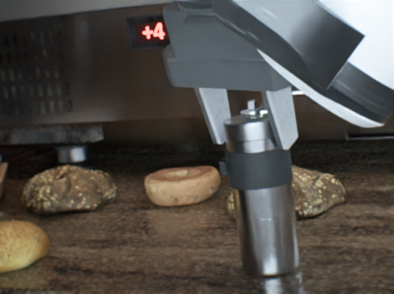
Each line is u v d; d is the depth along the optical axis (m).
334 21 0.384
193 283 0.727
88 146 1.261
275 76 0.658
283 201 0.717
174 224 0.911
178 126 1.110
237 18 0.395
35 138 1.212
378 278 0.687
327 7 0.396
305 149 1.205
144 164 1.236
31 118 1.189
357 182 0.992
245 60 0.665
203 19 0.663
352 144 1.201
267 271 0.718
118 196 1.064
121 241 0.873
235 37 0.660
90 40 1.130
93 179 1.041
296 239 0.732
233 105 1.055
